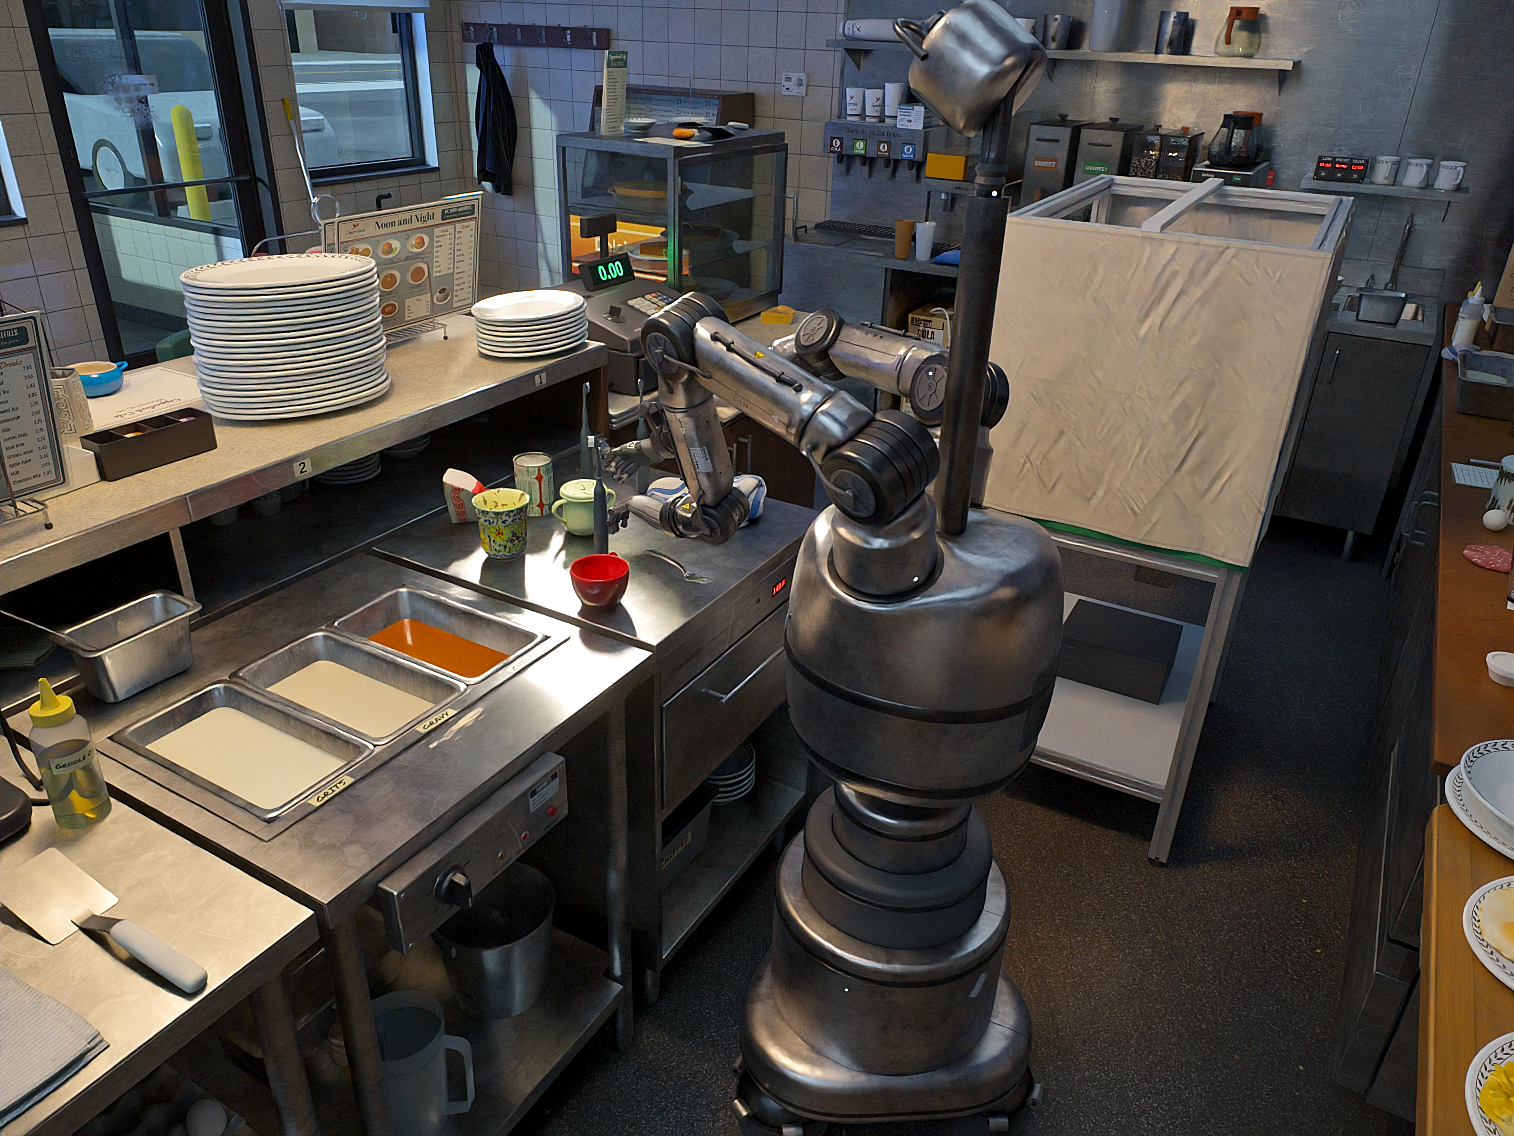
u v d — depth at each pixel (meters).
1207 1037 2.153
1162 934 2.394
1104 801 2.800
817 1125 1.836
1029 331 2.223
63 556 1.535
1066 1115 1.988
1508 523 2.274
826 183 5.289
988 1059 1.785
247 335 1.876
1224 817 2.759
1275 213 2.688
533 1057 1.830
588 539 2.067
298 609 1.794
